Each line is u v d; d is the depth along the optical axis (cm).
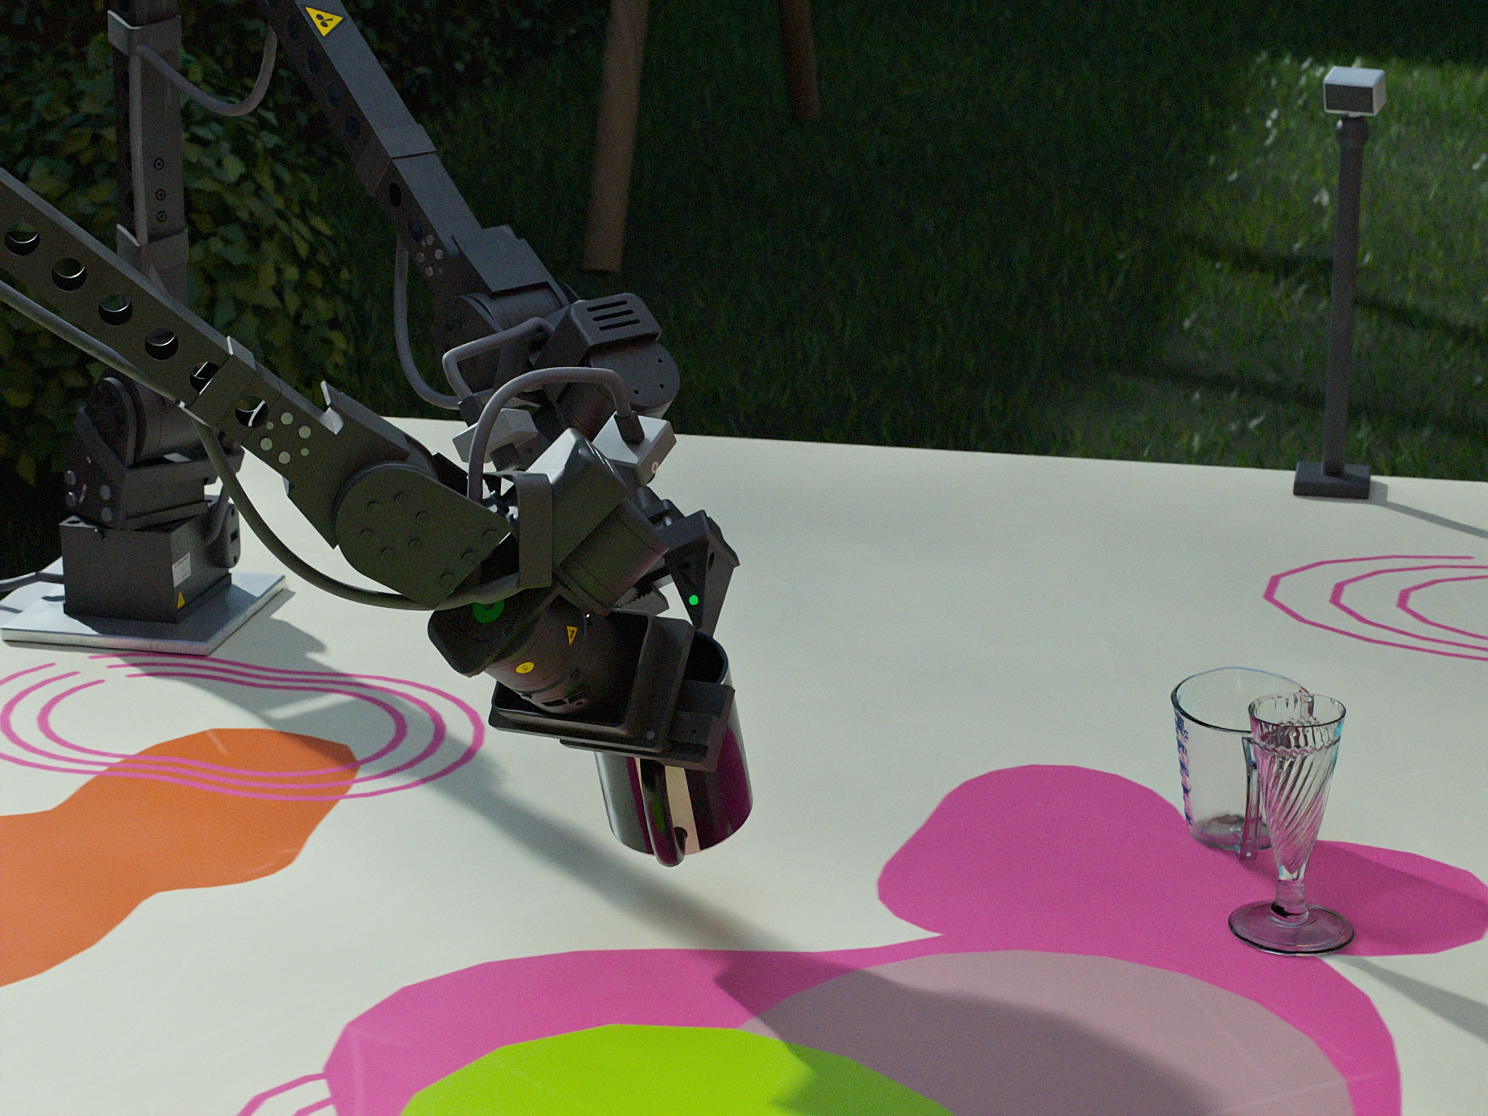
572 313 178.9
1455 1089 157.9
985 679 214.4
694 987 169.4
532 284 187.8
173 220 215.8
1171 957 172.6
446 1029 164.8
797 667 216.9
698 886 182.0
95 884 182.7
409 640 222.6
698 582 176.3
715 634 223.4
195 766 200.1
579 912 178.7
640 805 171.4
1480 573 235.4
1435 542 242.7
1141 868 184.1
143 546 221.9
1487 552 240.2
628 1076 159.7
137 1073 160.3
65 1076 160.1
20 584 230.1
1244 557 239.4
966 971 171.1
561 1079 159.4
